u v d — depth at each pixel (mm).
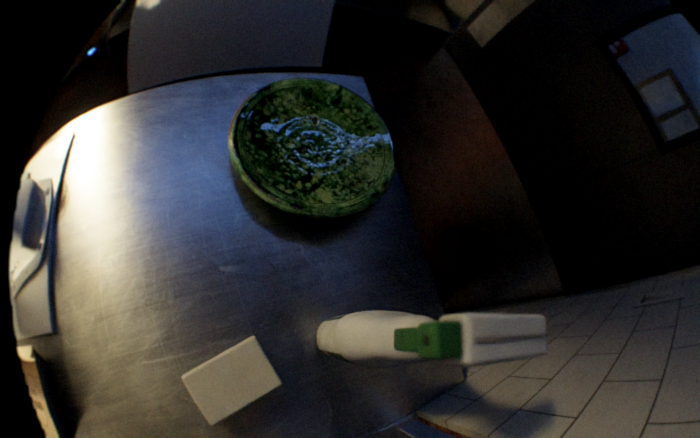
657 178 464
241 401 259
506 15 572
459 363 118
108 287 224
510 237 904
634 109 443
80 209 206
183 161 295
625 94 444
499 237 942
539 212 784
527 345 136
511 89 692
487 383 404
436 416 354
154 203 269
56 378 143
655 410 167
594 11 373
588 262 702
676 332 263
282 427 297
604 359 315
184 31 757
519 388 348
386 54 1886
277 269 336
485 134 832
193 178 300
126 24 616
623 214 574
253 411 286
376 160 407
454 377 429
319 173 370
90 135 211
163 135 282
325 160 380
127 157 251
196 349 270
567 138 626
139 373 227
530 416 270
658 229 503
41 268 148
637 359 268
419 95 983
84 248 208
